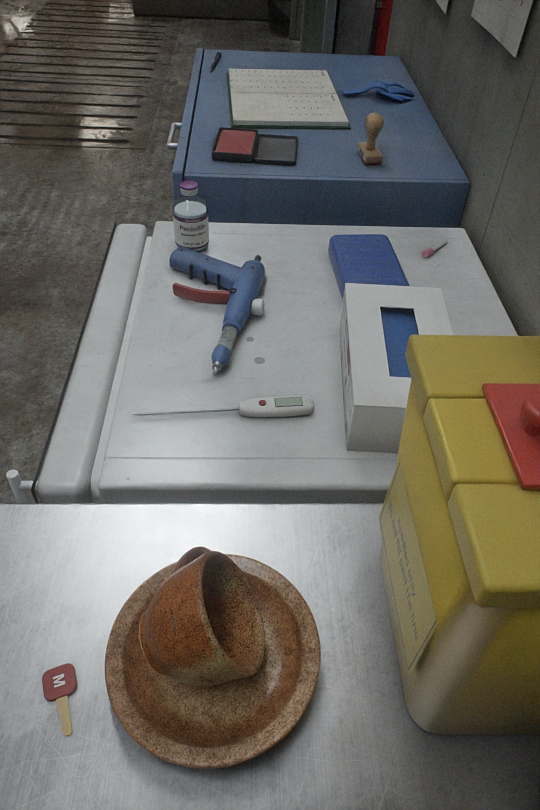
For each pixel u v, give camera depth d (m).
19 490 0.685
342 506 0.555
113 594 0.485
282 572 0.505
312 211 1.072
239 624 0.448
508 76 0.910
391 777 0.403
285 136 1.139
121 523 0.532
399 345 0.712
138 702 0.414
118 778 0.397
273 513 0.546
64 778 0.396
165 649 0.388
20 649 0.452
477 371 0.360
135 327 0.809
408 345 0.385
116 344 0.793
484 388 0.343
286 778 0.400
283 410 0.694
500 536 0.279
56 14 5.014
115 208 2.791
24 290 2.309
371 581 0.503
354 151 1.122
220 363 0.736
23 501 0.698
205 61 1.453
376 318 0.727
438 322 0.727
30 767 0.399
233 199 1.052
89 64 4.187
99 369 0.753
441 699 0.374
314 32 2.996
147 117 3.575
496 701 0.370
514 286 0.877
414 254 0.971
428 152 1.132
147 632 0.403
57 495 0.629
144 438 0.670
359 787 0.399
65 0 5.334
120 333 0.812
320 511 0.550
